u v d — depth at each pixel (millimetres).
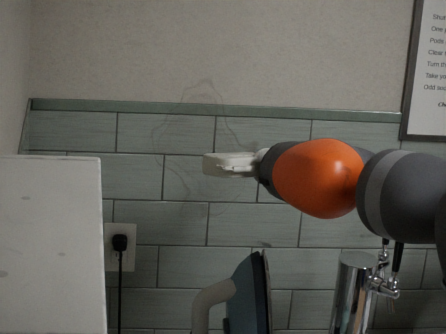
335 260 2221
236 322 1854
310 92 2081
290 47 2042
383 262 1966
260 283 1835
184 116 2061
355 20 2038
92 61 2001
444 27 2053
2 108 1340
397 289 1855
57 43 1979
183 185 2113
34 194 936
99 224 885
